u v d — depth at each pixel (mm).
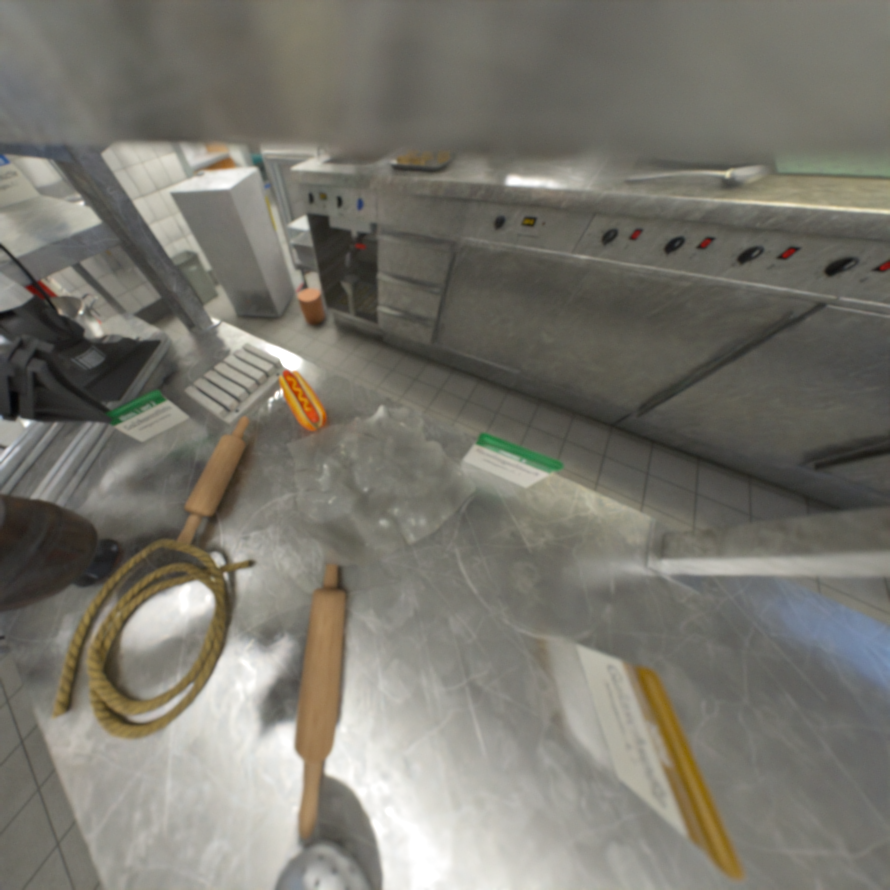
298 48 50
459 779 221
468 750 229
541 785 215
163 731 255
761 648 246
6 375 274
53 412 342
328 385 488
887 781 200
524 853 199
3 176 569
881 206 563
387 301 1526
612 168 834
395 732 239
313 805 204
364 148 57
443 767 225
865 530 171
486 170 942
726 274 748
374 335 1906
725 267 739
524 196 847
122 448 454
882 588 919
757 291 739
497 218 945
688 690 236
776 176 690
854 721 217
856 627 247
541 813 208
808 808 197
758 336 785
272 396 487
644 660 249
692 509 1113
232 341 593
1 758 902
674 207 698
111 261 1932
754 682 234
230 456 384
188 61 64
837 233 598
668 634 257
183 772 239
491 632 271
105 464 438
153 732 248
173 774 238
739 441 1037
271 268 1969
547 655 258
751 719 223
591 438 1336
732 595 268
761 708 226
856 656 237
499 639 268
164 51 65
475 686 250
